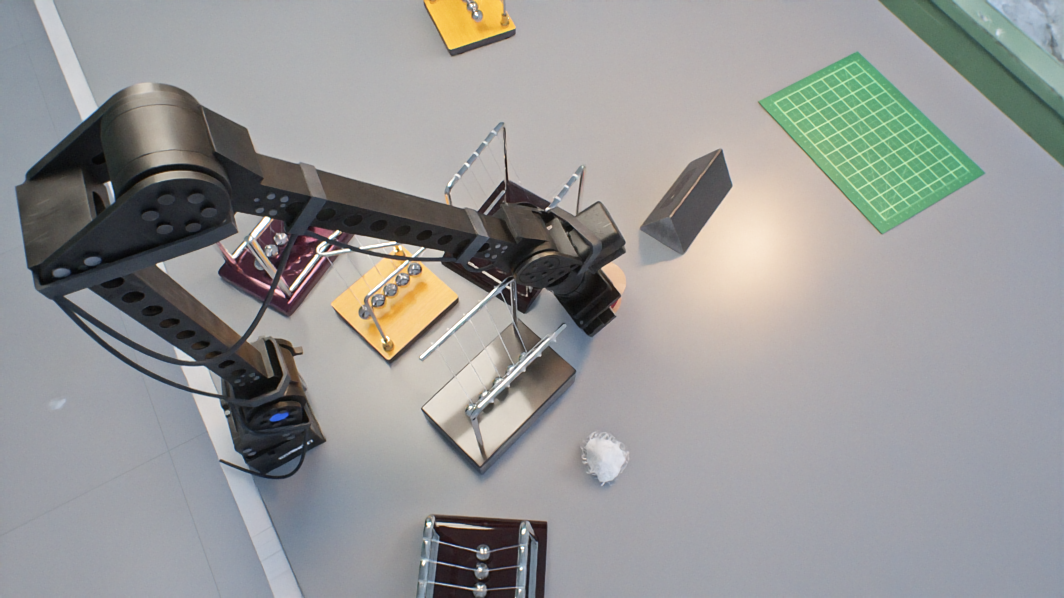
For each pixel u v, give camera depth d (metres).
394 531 0.876
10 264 1.996
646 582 0.851
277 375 0.753
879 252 1.047
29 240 0.447
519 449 0.920
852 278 1.028
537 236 0.734
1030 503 0.892
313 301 1.011
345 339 0.986
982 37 1.245
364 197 0.571
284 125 1.146
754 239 1.056
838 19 1.249
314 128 1.144
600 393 0.953
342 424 0.934
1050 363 0.972
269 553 0.867
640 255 1.044
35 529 1.689
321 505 0.889
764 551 0.866
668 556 0.864
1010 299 1.014
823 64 1.204
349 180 0.569
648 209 1.078
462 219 0.668
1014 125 1.149
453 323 0.996
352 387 0.956
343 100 1.169
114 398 1.829
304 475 0.905
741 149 1.127
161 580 1.641
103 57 1.208
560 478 0.904
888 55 1.213
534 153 1.123
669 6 1.262
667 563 0.860
